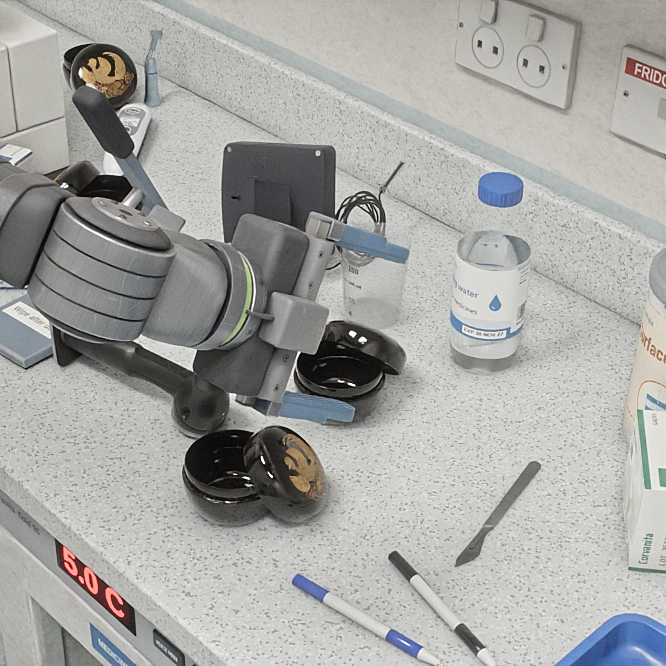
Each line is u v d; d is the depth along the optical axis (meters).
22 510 1.275
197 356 0.926
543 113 1.409
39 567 1.301
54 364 1.310
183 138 1.688
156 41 1.716
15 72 1.485
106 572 1.115
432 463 1.209
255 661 1.022
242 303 0.868
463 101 1.484
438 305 1.410
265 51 1.694
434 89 1.508
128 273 0.805
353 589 1.084
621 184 1.371
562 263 1.432
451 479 1.193
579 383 1.310
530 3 1.365
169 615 1.060
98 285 0.803
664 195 1.338
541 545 1.130
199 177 1.611
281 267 0.893
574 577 1.102
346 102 1.579
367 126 1.569
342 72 1.606
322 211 1.403
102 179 1.515
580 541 1.135
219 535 1.129
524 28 1.366
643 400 1.197
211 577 1.090
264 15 1.668
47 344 1.313
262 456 1.104
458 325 1.298
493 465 1.210
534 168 1.447
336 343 1.276
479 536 1.133
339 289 1.428
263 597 1.074
